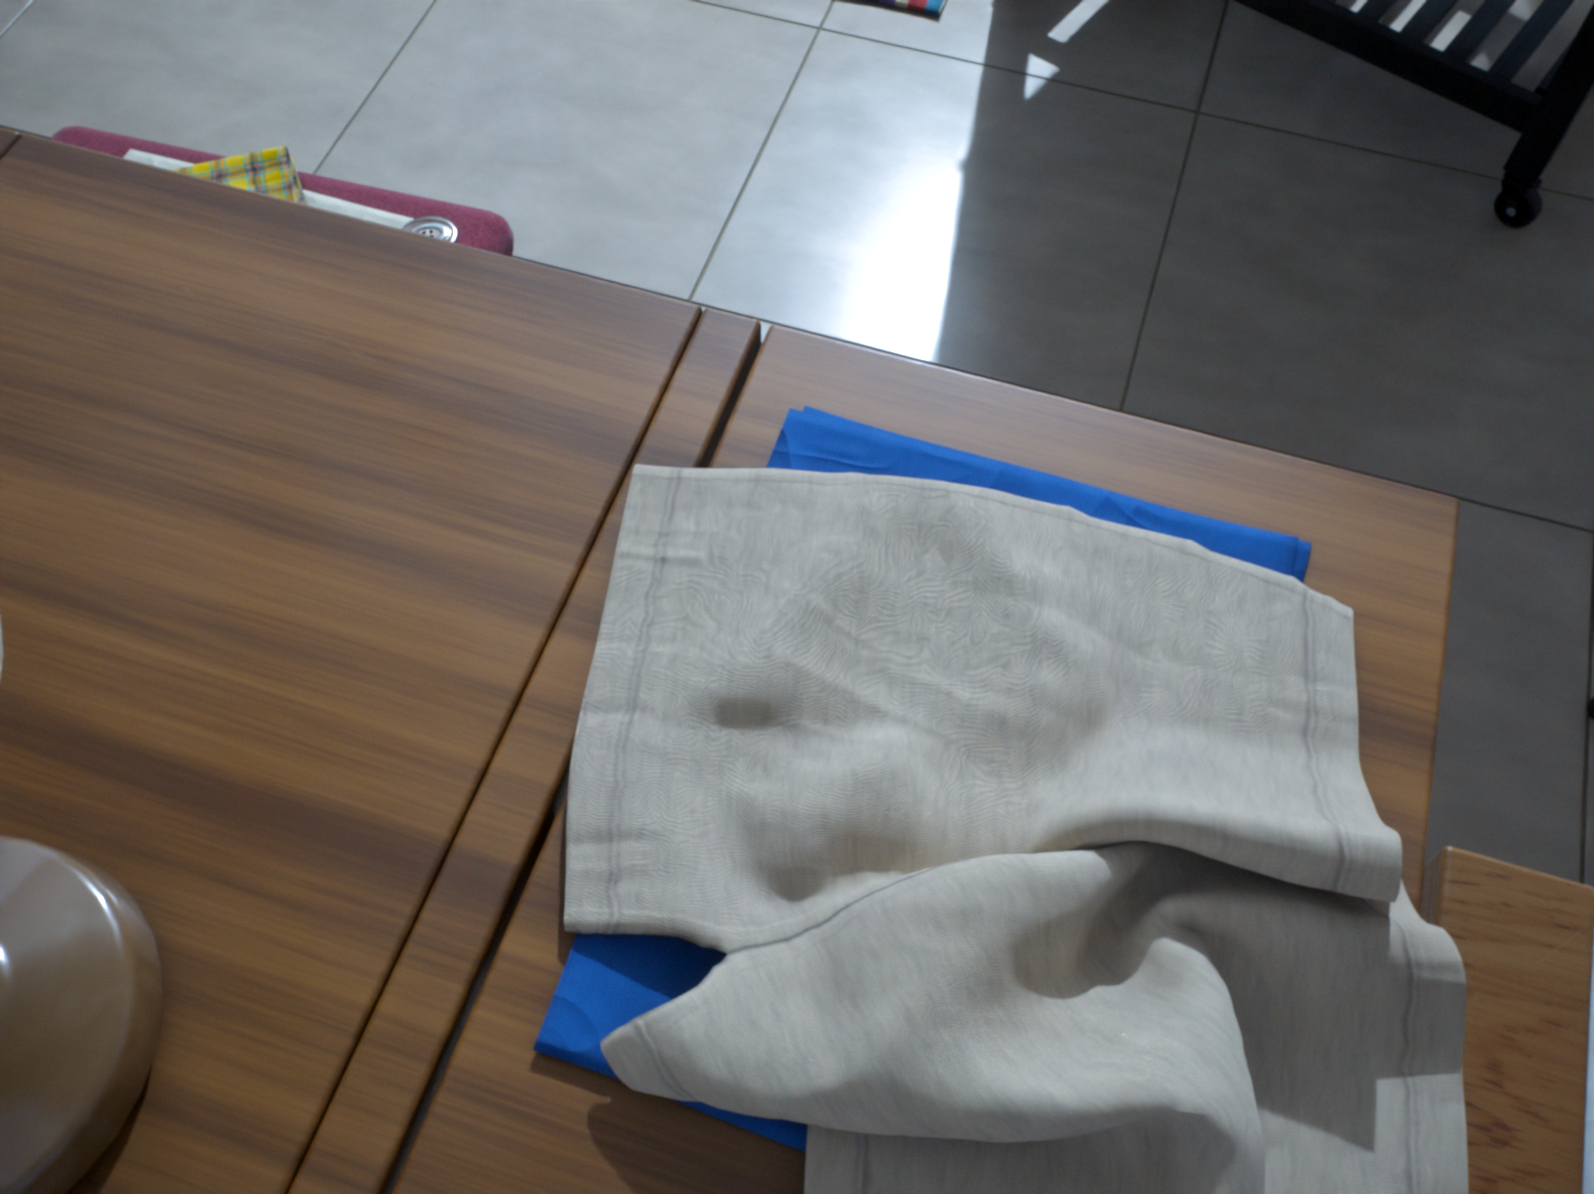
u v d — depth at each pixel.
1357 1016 0.442
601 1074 0.440
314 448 0.561
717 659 0.502
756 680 0.495
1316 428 1.534
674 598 0.522
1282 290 1.635
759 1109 0.417
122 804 0.484
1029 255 1.658
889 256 1.655
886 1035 0.410
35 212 0.625
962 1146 0.424
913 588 0.524
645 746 0.488
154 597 0.526
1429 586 0.535
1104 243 1.669
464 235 1.060
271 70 1.806
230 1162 0.426
